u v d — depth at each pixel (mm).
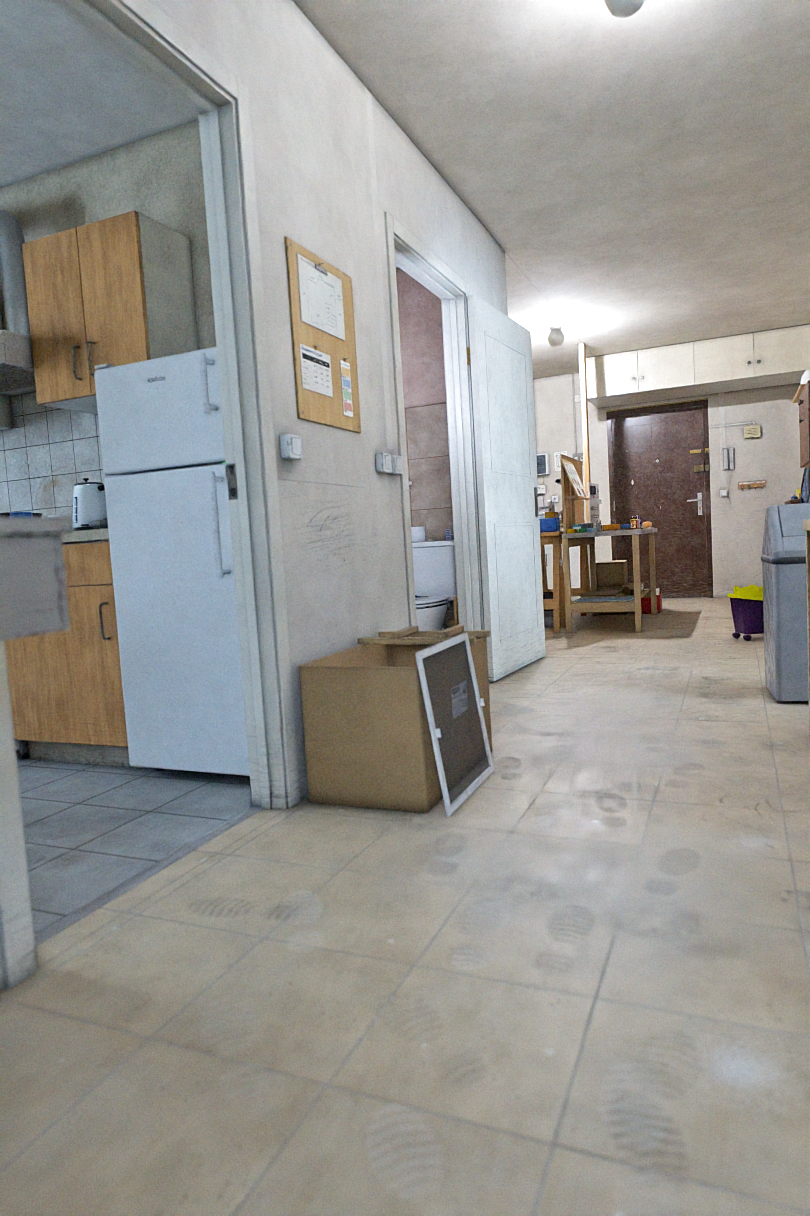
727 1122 1001
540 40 2733
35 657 2931
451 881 1757
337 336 2662
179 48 1927
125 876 1895
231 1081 1136
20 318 3360
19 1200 946
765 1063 1106
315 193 2569
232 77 2131
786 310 6457
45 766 2974
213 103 2144
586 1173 935
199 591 2544
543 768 2563
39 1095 1131
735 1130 987
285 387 2367
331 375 2622
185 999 1353
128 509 2632
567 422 8562
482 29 2655
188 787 2592
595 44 2774
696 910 1557
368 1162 972
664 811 2109
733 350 7207
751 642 4969
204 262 3154
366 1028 1241
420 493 4975
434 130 3289
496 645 4152
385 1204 908
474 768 2419
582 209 4187
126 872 1918
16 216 3539
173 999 1356
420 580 4853
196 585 2547
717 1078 1081
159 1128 1051
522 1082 1097
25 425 3636
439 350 4842
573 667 4448
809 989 1273
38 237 3498
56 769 2920
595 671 4279
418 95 3024
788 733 2804
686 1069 1103
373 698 2233
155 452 2561
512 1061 1142
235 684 2522
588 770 2512
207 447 2475
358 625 2784
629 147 3538
